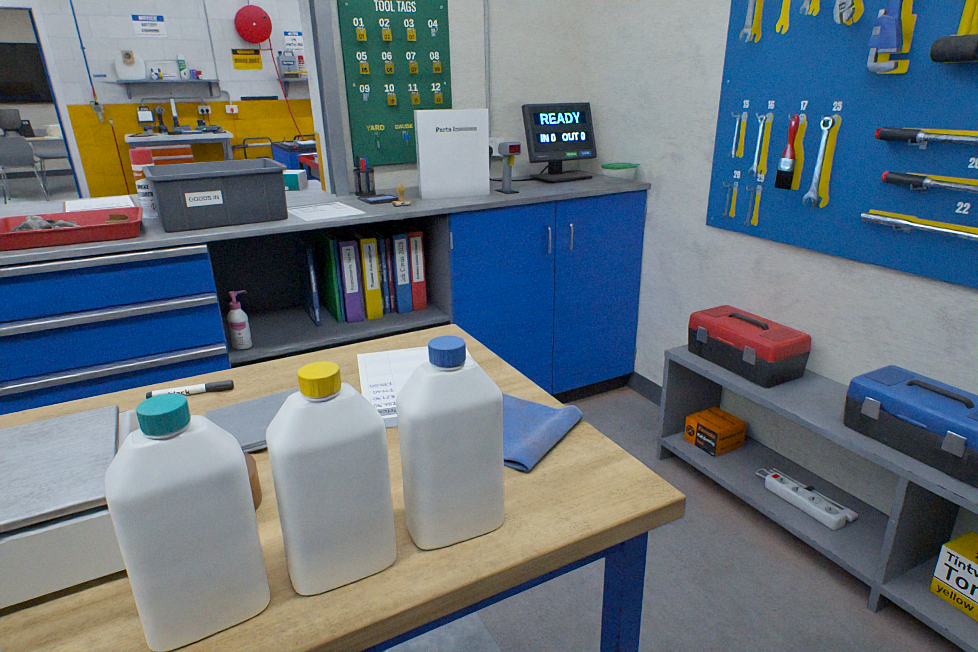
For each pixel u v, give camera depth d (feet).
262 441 3.004
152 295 6.261
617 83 8.879
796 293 6.958
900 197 5.761
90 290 6.004
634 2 8.307
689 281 8.355
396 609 2.090
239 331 7.098
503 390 3.525
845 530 6.312
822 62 6.167
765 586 6.081
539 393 3.483
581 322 8.939
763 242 7.213
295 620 2.057
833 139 6.207
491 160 9.291
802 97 6.412
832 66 6.088
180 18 21.585
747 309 7.593
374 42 7.966
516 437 3.011
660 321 9.009
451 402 2.158
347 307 7.814
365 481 2.085
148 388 3.645
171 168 6.942
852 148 6.061
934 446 5.187
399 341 4.218
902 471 5.262
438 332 4.354
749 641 5.504
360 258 7.761
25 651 1.981
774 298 7.224
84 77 20.909
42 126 33.419
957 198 5.365
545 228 8.149
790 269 6.968
